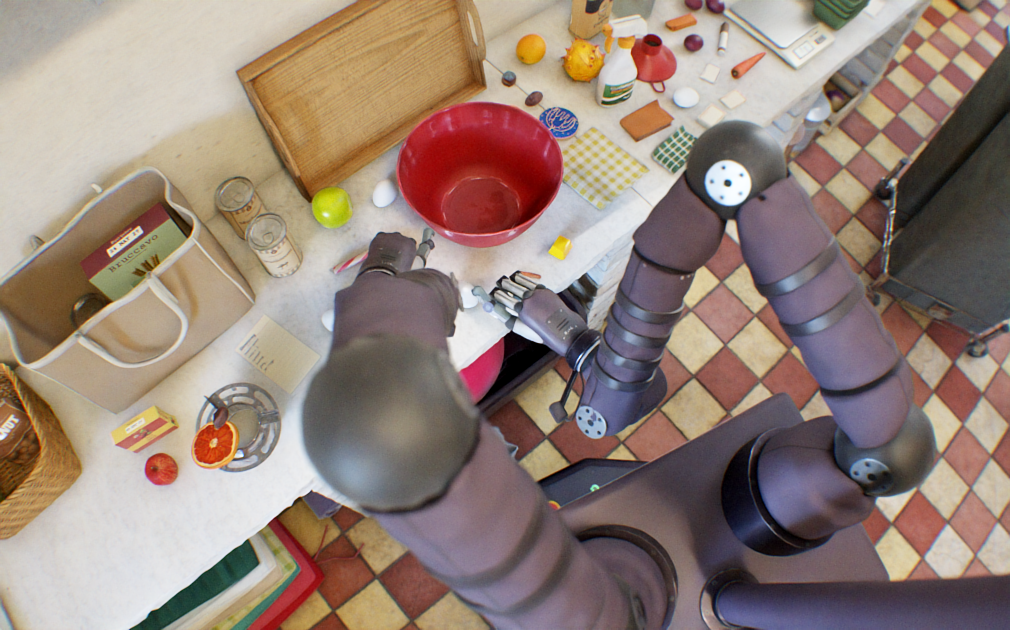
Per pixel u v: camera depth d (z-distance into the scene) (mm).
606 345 734
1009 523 1704
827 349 587
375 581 1665
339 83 1120
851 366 580
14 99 723
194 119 992
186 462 1018
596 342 869
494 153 1204
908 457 586
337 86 1121
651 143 1278
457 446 330
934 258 1641
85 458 1014
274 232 1066
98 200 911
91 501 985
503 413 1851
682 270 652
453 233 1033
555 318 887
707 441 818
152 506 987
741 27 1425
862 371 577
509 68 1351
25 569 932
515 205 1207
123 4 746
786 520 707
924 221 1677
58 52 725
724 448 814
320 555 1688
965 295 1694
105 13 736
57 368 831
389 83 1192
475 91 1299
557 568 417
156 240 973
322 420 317
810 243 562
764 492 728
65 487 975
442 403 324
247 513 989
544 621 434
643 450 1812
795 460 693
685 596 742
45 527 963
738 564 756
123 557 951
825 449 682
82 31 730
